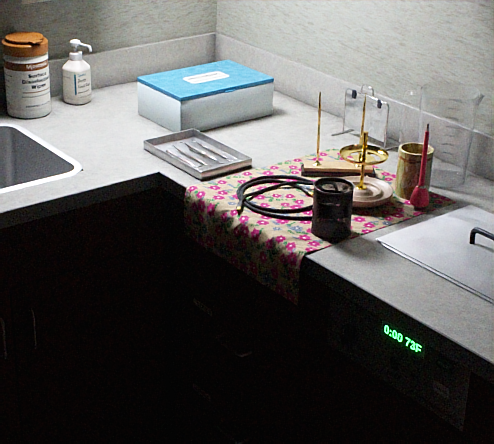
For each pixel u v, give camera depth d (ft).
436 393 6.075
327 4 8.800
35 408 7.964
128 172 7.684
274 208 7.168
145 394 8.658
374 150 7.319
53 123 8.592
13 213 7.046
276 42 9.470
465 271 6.357
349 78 8.809
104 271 7.909
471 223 6.997
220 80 8.712
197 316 8.067
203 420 8.400
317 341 6.922
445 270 6.361
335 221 6.687
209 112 8.514
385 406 6.493
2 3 8.647
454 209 7.255
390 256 6.562
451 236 6.803
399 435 6.453
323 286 6.696
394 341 6.257
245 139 8.389
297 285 6.623
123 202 7.786
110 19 9.361
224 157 7.950
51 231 7.468
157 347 8.551
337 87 8.870
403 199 7.378
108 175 7.620
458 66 7.815
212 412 8.251
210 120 8.552
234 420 8.009
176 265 8.131
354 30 8.616
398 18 8.185
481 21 7.536
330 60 8.944
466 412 5.922
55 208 7.248
